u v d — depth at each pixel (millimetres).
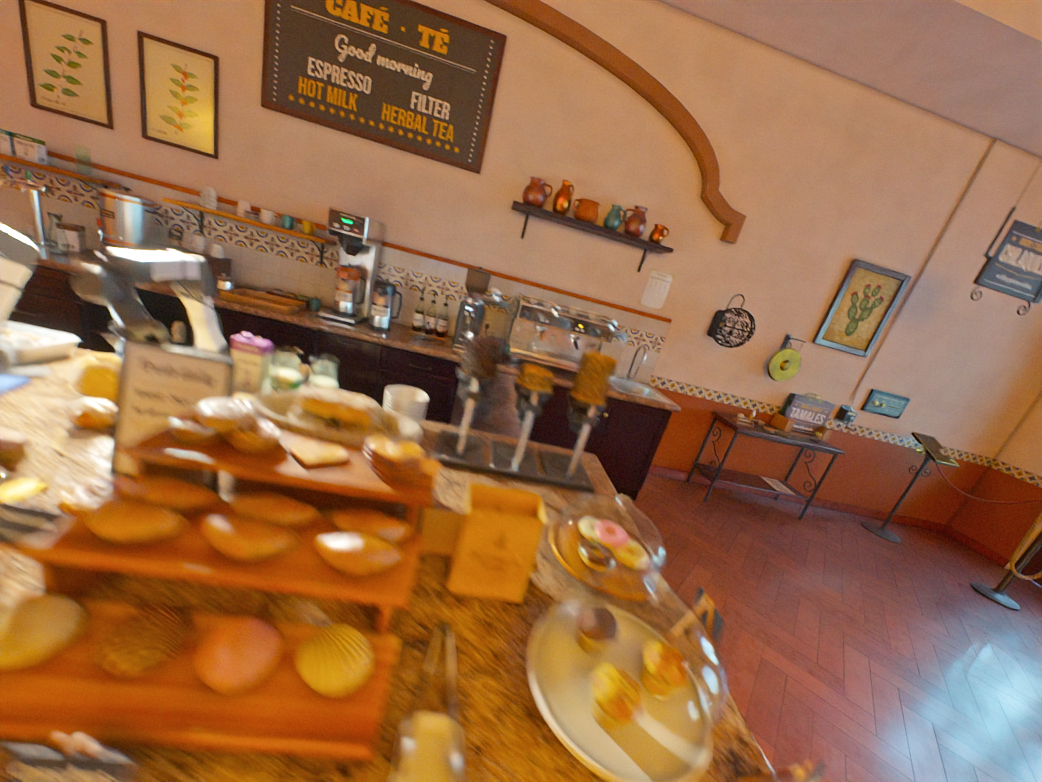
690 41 2848
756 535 3381
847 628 2509
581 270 3330
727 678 1912
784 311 3592
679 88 2941
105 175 2835
